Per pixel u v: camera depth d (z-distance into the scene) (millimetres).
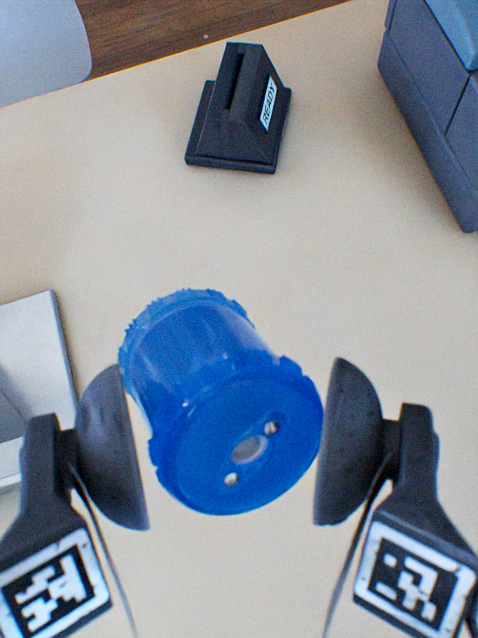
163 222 443
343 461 108
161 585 344
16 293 430
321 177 447
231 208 443
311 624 330
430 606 93
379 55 465
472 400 371
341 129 463
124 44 1554
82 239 443
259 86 423
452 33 348
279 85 455
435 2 357
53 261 438
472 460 357
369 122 463
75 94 501
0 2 906
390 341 391
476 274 405
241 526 353
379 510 94
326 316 402
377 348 390
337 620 329
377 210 431
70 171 469
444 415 369
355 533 99
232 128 409
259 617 333
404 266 412
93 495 114
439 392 375
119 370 119
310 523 351
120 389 113
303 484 360
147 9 1599
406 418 115
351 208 434
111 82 503
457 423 366
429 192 433
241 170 450
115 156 471
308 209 437
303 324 401
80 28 903
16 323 410
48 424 116
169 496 364
